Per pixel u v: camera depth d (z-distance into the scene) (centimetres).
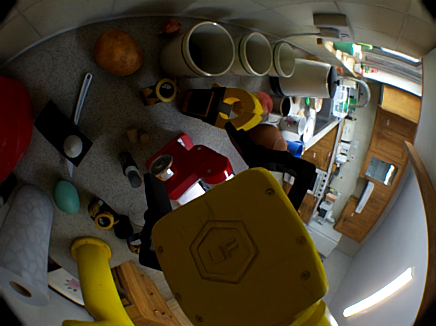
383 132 147.3
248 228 8.5
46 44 10.9
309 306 5.1
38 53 10.5
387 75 86.1
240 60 28.2
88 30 16.1
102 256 28.6
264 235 8.0
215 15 28.6
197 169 27.1
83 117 22.7
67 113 20.1
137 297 81.3
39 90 14.0
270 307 5.7
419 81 49.1
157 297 131.9
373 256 145.3
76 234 26.7
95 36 17.7
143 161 34.5
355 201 226.5
